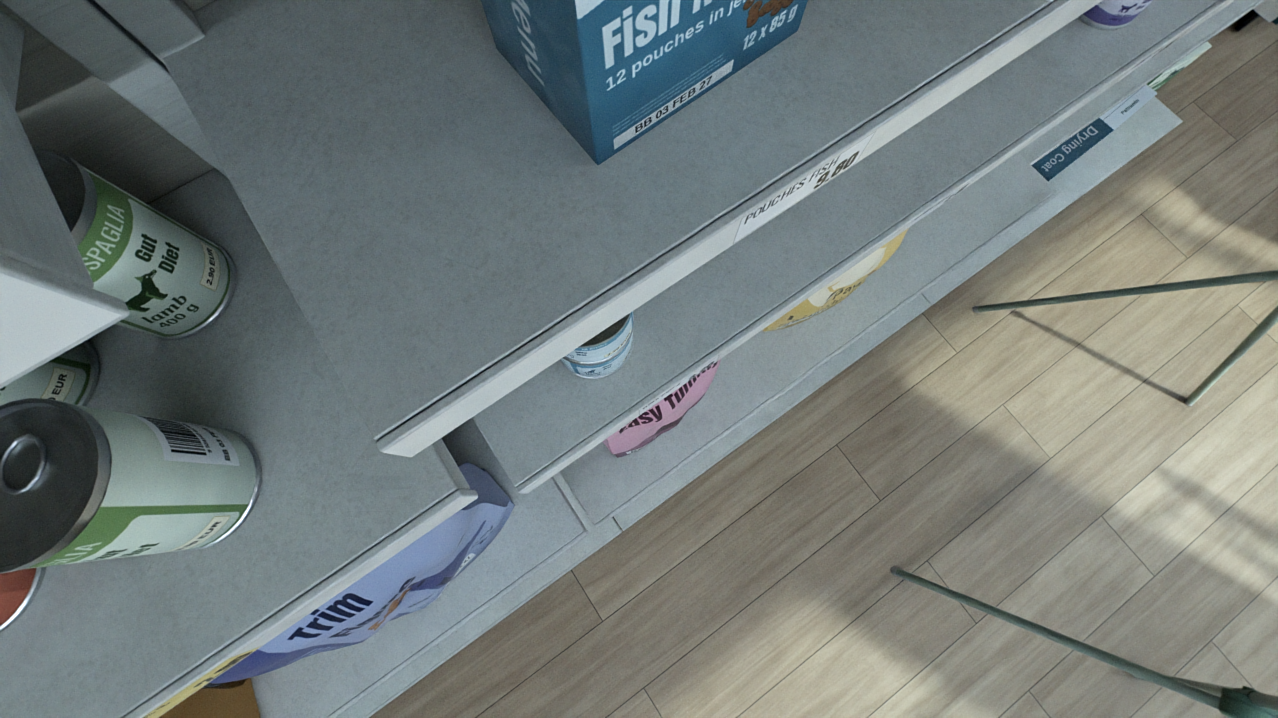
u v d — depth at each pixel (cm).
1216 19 122.6
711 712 135.4
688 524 147.4
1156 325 161.7
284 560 33.1
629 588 143.1
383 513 33.8
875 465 151.3
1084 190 158.3
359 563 33.1
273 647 45.0
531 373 28.6
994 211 99.0
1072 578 143.2
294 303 37.6
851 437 153.4
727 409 89.6
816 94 30.1
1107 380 157.3
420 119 29.8
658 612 141.6
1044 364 158.7
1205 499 148.4
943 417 154.7
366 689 70.1
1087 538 145.9
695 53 26.4
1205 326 161.5
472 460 77.8
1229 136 178.9
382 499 34.1
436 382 25.9
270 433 35.2
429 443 28.1
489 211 28.3
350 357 26.2
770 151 29.1
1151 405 155.3
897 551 145.2
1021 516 147.5
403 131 29.6
